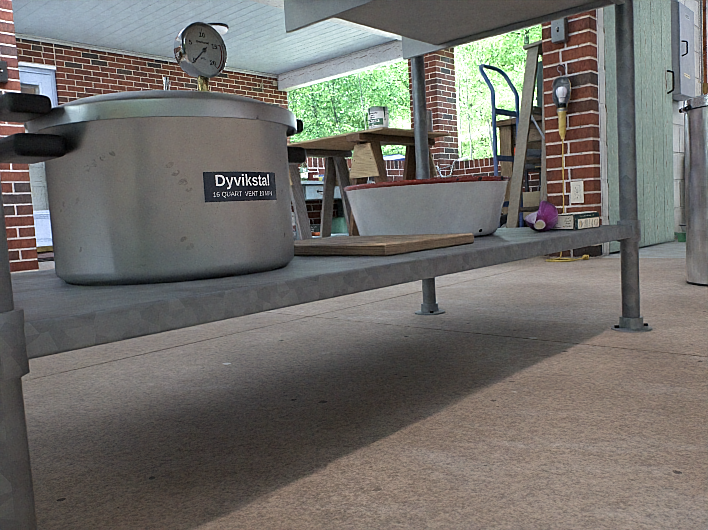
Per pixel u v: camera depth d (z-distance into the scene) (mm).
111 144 695
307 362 1367
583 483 708
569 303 1938
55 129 727
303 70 9383
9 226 3832
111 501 734
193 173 710
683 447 792
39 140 680
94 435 970
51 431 1002
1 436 458
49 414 1095
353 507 683
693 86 4492
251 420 997
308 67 9306
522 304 1971
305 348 1512
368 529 634
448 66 7737
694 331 1446
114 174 698
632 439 827
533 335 1506
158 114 680
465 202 1263
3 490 460
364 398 1079
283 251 812
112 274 710
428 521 643
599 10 3310
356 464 799
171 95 695
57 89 7335
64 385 1292
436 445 847
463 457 801
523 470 752
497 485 716
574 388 1065
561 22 3259
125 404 1128
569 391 1050
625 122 1458
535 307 1901
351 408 1028
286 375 1266
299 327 1799
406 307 2049
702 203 2104
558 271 2823
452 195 1251
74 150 711
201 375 1307
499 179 1297
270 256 783
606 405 968
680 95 4332
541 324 1634
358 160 3215
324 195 4013
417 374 1215
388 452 832
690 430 847
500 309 1903
